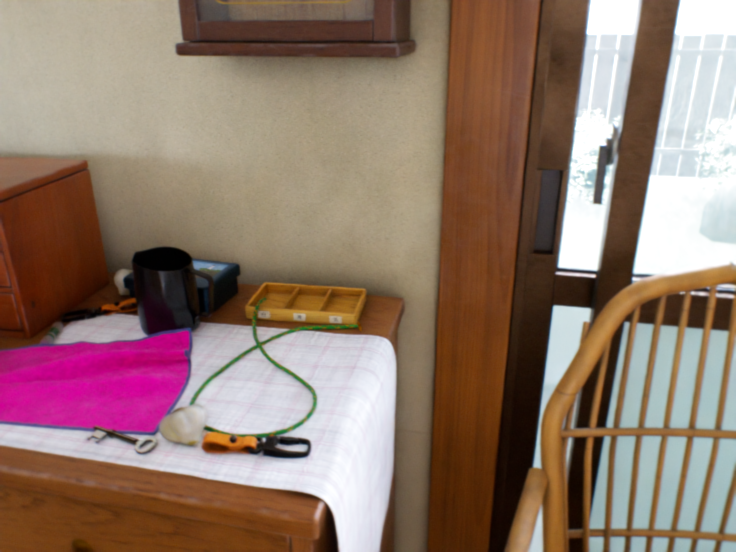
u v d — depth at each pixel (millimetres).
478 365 997
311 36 745
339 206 962
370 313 911
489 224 904
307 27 742
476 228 911
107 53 949
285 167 957
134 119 982
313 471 590
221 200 1003
